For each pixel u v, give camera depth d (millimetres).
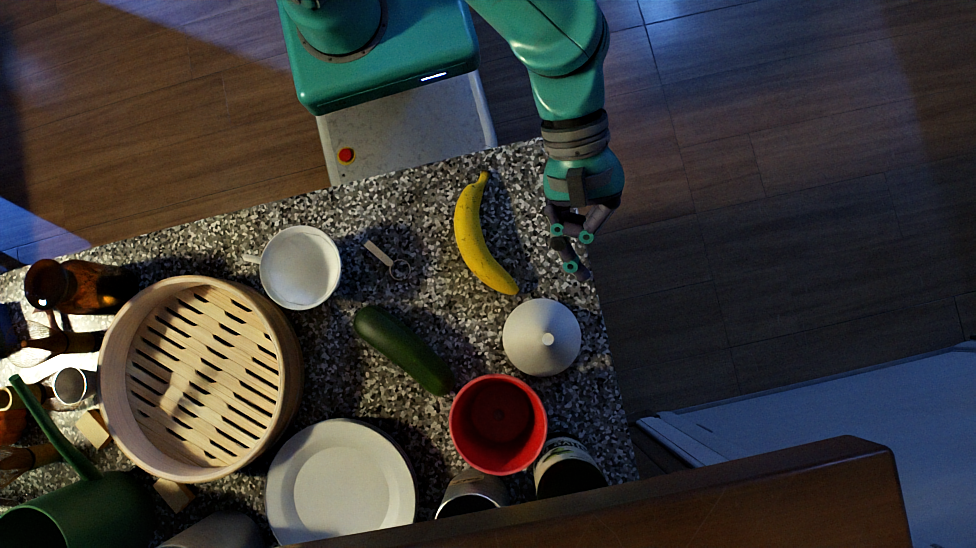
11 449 701
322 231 673
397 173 742
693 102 1602
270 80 1733
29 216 1784
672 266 1575
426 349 684
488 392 702
